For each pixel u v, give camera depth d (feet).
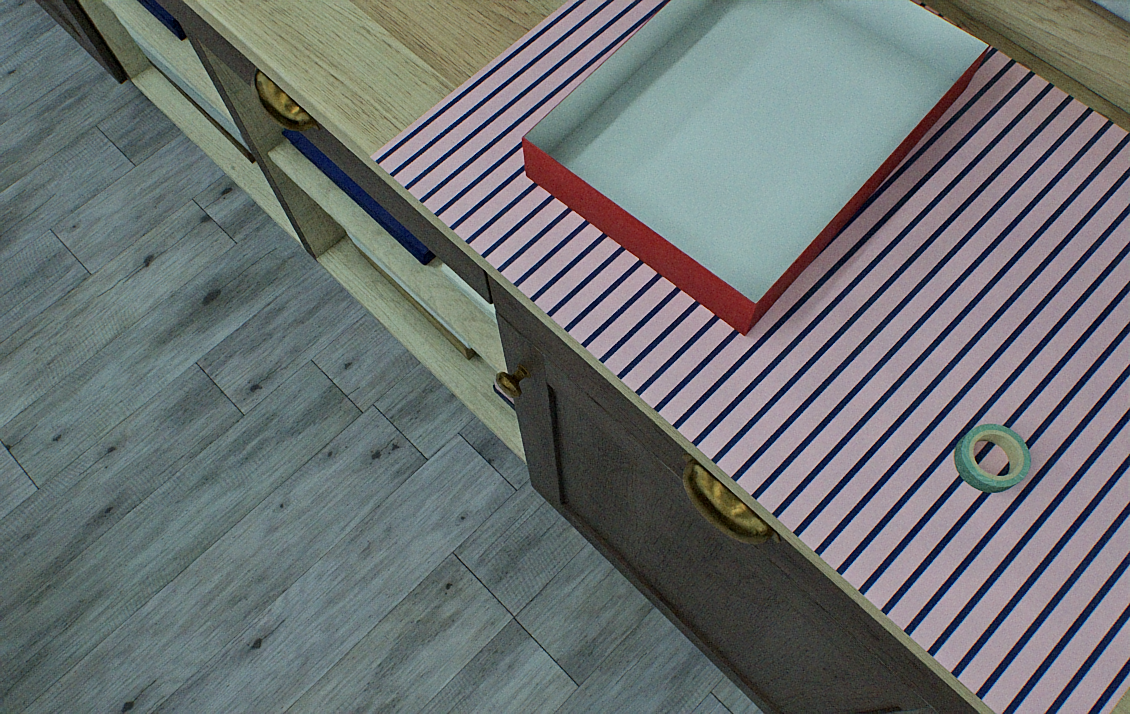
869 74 2.502
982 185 2.354
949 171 2.375
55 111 6.339
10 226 5.979
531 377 3.210
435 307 4.135
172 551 5.085
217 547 5.083
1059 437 2.084
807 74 2.510
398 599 4.930
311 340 5.562
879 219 2.327
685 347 2.210
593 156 2.433
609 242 2.334
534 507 5.097
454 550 5.024
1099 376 2.138
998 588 1.959
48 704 4.791
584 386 2.790
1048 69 2.493
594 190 2.205
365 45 2.626
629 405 2.583
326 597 4.950
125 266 5.823
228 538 5.100
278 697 4.758
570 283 2.292
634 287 2.280
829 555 2.001
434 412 5.345
